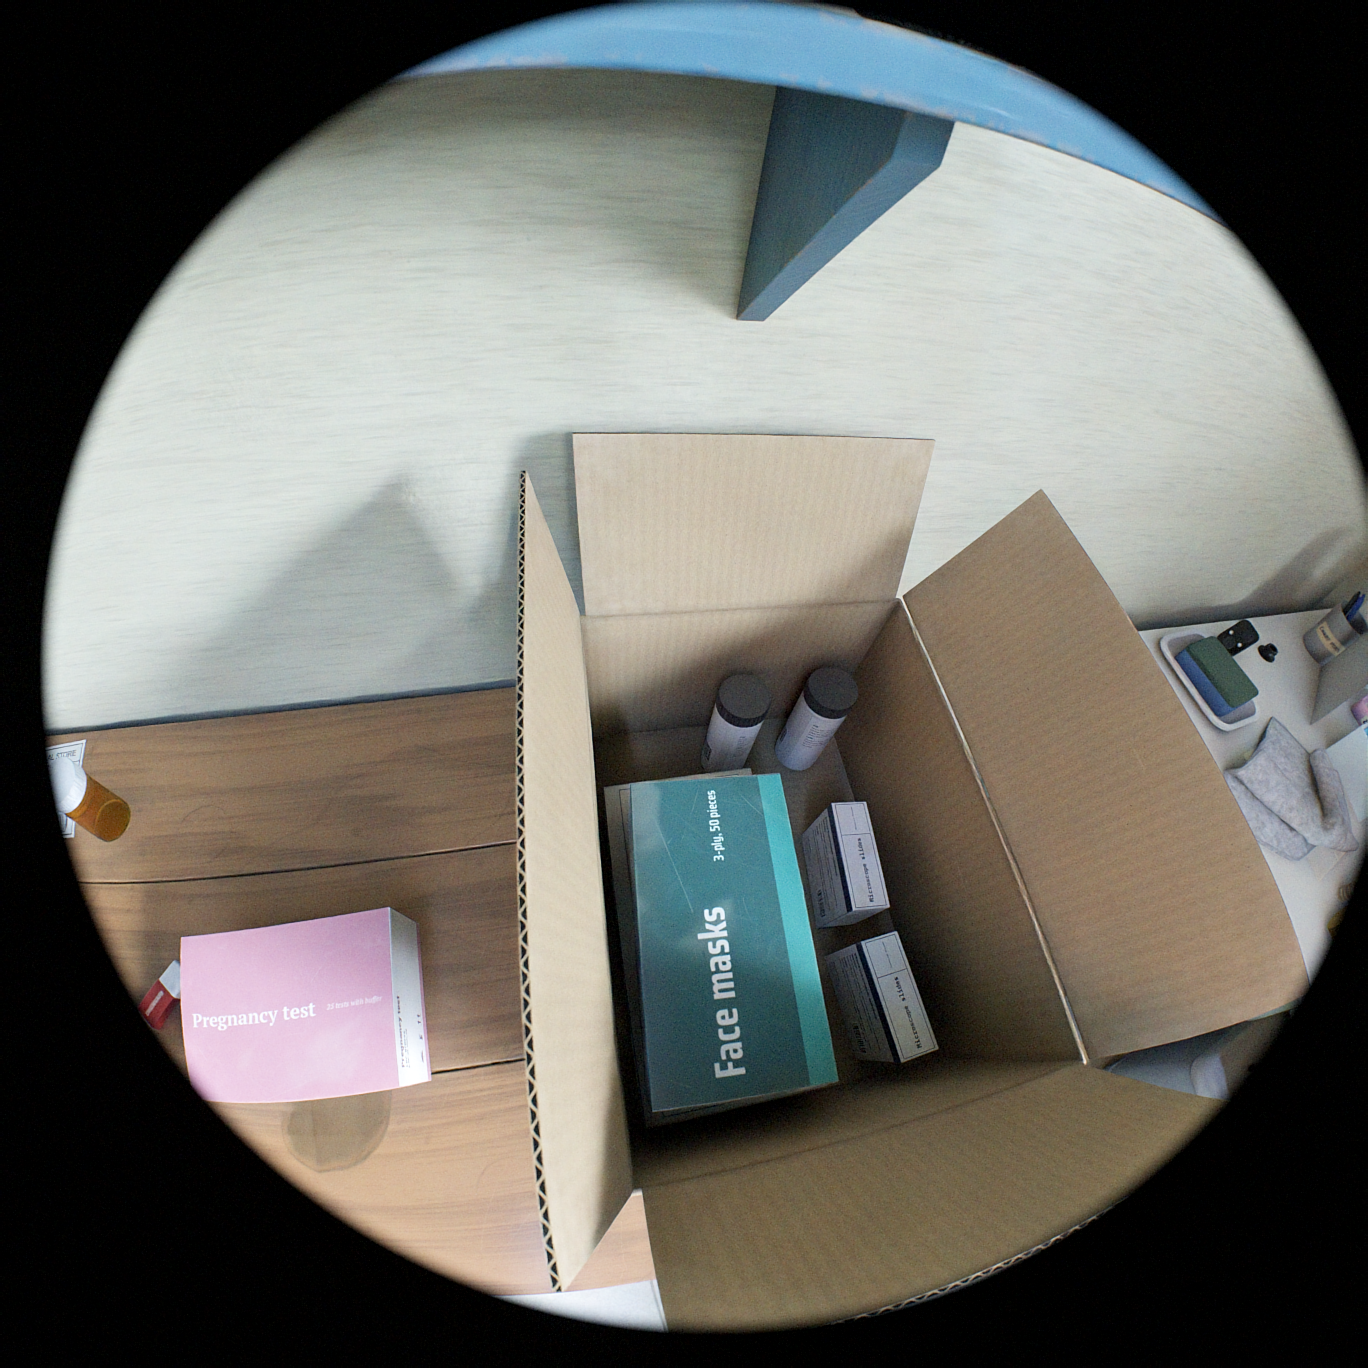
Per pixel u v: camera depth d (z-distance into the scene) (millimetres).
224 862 445
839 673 482
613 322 315
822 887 473
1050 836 326
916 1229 174
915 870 455
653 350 335
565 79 212
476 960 440
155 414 282
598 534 370
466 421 346
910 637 440
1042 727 343
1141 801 290
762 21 96
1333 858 571
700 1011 310
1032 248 319
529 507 285
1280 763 631
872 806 522
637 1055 360
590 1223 163
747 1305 145
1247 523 636
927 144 159
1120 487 532
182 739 495
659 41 97
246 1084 308
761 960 329
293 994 346
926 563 573
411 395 323
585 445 338
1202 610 821
